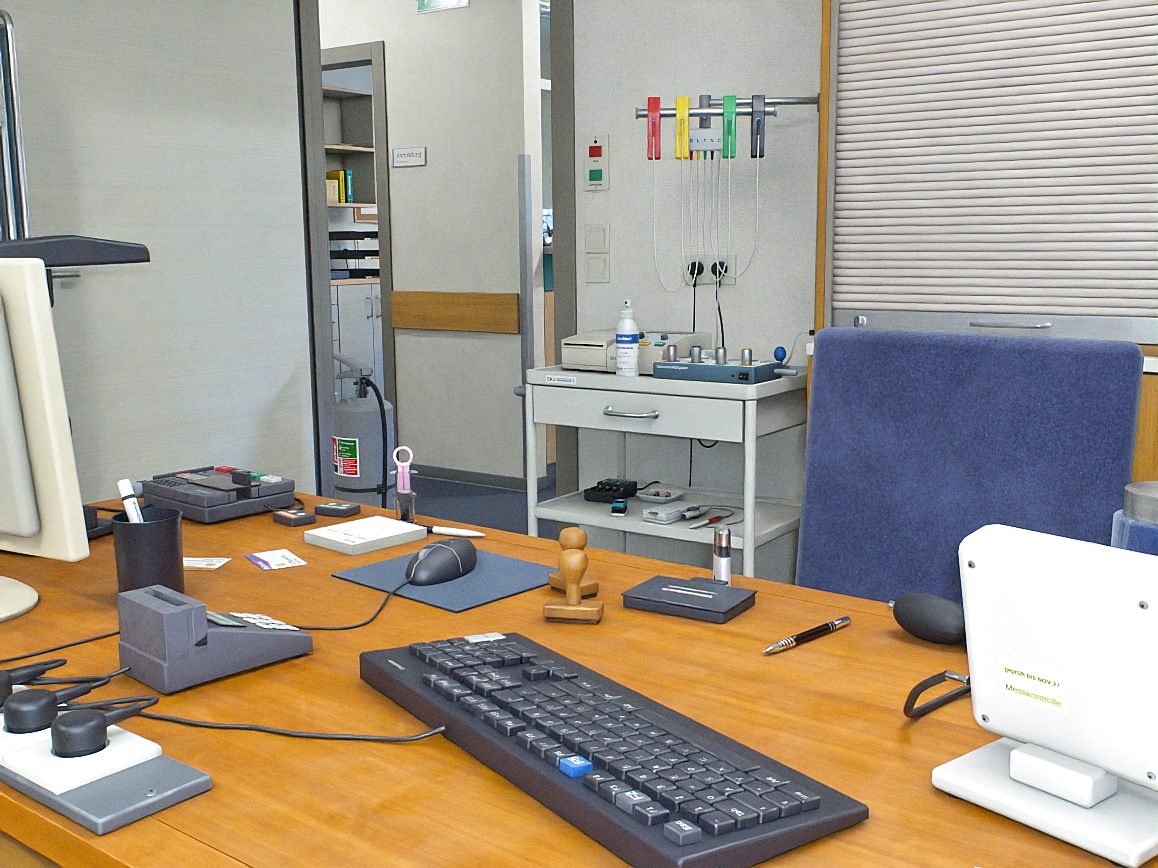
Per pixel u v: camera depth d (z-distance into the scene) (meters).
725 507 3.009
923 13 2.383
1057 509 1.372
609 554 1.490
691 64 3.113
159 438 3.593
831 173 2.518
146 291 3.514
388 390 5.840
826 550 1.580
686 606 1.241
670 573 1.403
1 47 2.783
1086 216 2.261
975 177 2.368
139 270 3.488
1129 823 0.759
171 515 1.337
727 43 3.046
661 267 3.249
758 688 1.041
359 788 0.858
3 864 0.999
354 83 8.075
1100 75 2.213
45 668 0.999
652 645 1.154
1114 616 0.742
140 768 0.866
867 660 1.107
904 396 1.499
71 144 3.279
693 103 3.125
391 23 5.520
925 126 2.411
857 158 2.503
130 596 1.074
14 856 0.984
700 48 3.091
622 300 3.336
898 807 0.821
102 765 0.853
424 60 5.437
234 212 3.754
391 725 0.969
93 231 3.355
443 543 1.394
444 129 5.425
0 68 2.738
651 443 3.346
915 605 1.152
